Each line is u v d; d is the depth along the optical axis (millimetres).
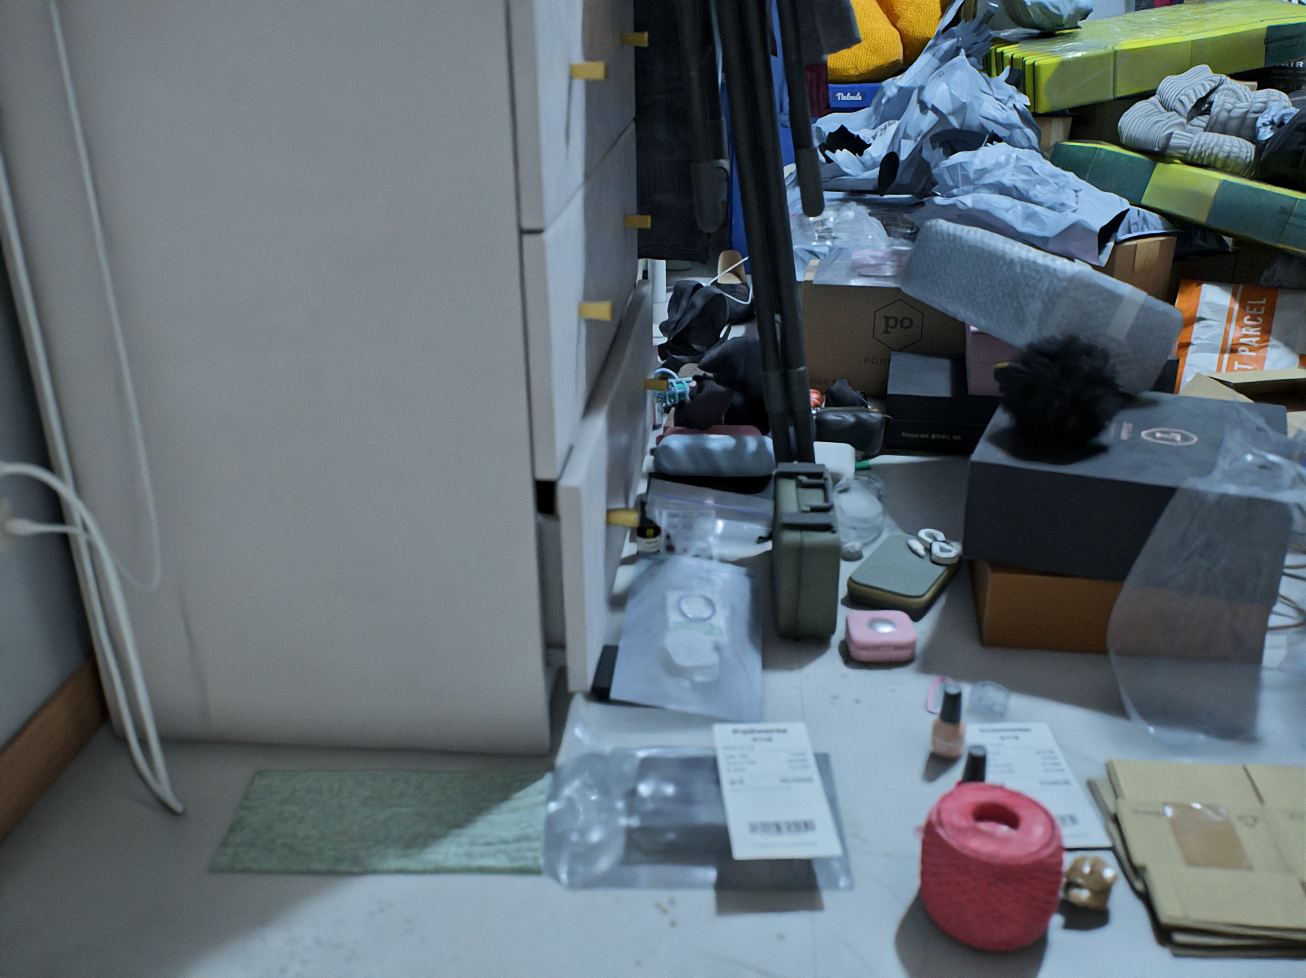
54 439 996
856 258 1873
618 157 1340
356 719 1084
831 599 1224
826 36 1165
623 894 924
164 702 1094
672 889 928
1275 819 966
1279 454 1212
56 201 914
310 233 908
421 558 1013
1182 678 1188
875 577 1327
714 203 1261
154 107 880
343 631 1048
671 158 1678
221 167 893
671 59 1628
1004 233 1799
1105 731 1109
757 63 1227
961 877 845
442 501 989
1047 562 1204
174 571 1038
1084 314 1307
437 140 872
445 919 902
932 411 1701
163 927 897
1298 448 1416
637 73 1630
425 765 1073
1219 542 1135
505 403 950
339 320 934
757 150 1549
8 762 990
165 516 1016
